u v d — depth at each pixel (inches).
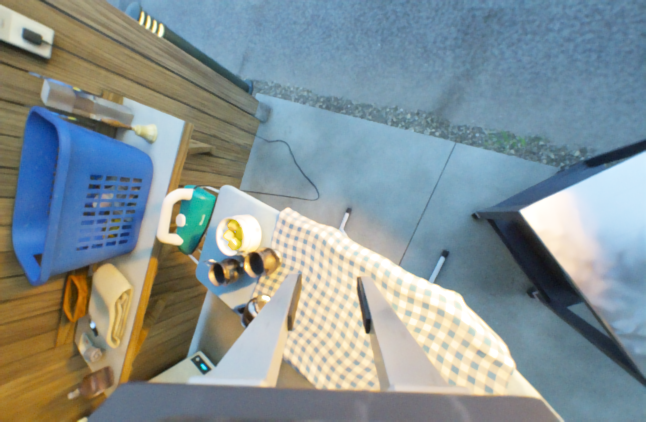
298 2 66.31
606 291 19.20
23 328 41.99
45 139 32.83
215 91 54.34
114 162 30.71
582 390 39.04
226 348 78.08
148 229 36.52
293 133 66.43
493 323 44.70
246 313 23.41
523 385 15.95
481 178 45.80
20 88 31.61
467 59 47.24
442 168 48.96
